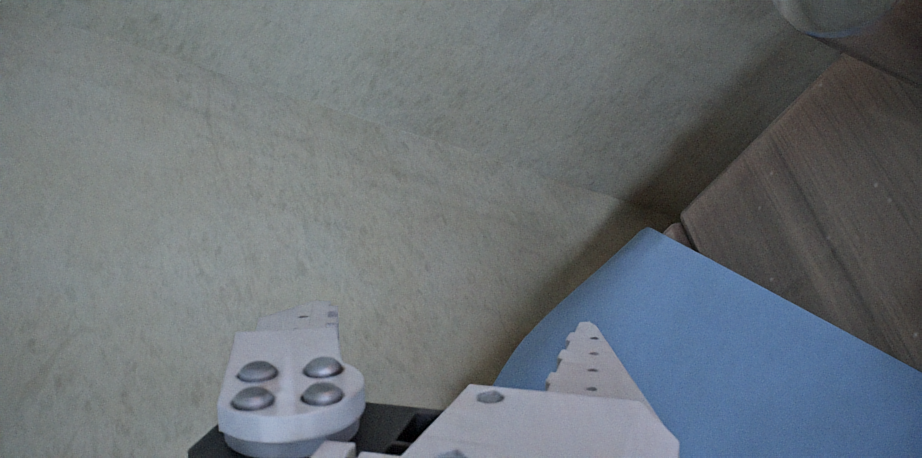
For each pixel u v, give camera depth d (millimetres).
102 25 684
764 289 335
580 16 761
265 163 696
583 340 209
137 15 683
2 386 489
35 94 622
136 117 657
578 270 817
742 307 340
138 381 531
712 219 362
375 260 693
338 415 151
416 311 682
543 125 837
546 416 154
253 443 150
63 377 509
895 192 304
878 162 312
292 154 717
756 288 337
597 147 870
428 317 685
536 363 423
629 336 381
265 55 729
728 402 336
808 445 307
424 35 745
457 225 768
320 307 232
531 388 421
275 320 222
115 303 555
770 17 801
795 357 318
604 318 394
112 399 516
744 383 332
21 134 596
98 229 581
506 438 147
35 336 516
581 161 879
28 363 504
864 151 317
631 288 386
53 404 497
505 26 754
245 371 160
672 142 885
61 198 581
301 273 646
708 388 344
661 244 379
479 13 740
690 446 345
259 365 161
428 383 645
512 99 809
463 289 723
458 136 827
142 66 691
